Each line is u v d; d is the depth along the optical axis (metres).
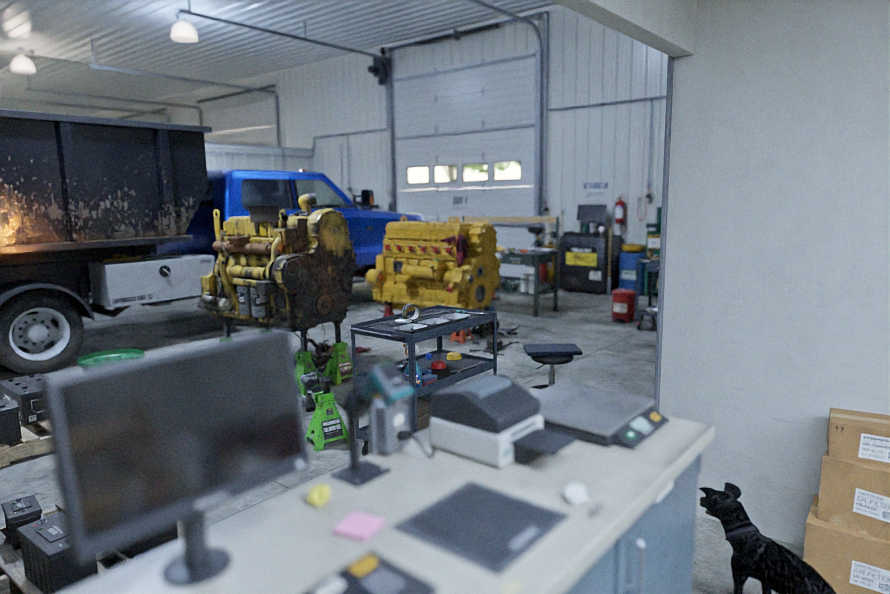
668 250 3.102
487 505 1.306
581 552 1.133
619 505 1.303
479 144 12.223
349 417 1.429
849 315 2.646
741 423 2.992
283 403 1.157
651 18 2.476
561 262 10.652
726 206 2.900
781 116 2.706
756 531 2.318
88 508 0.894
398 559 1.121
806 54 2.616
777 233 2.779
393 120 13.586
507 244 12.127
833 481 2.506
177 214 6.944
